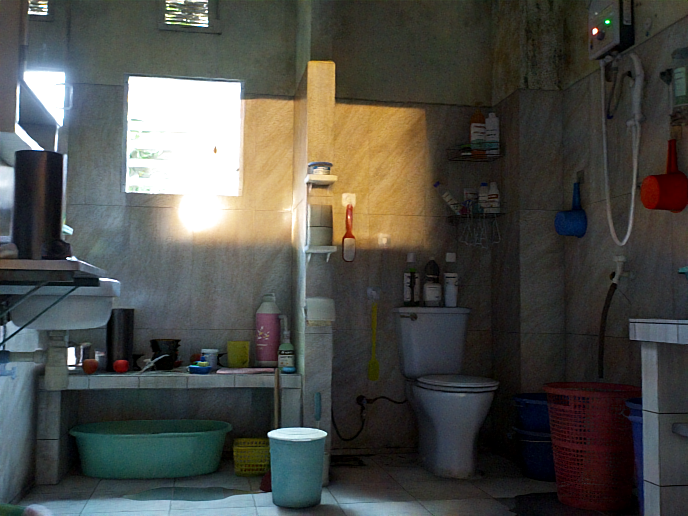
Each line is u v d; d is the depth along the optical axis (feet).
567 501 9.333
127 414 11.836
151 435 10.440
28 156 5.985
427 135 13.021
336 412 12.429
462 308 12.139
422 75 13.110
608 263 10.688
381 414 12.562
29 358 7.576
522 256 11.892
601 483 9.920
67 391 10.697
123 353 10.829
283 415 10.710
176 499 9.435
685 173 9.004
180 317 12.077
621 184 10.395
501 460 12.081
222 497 9.556
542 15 12.257
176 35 12.386
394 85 13.006
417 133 12.992
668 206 8.986
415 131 12.988
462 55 13.267
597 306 10.962
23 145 7.392
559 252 12.009
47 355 7.592
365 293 12.645
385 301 12.699
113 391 11.819
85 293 7.046
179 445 10.592
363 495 9.729
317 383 10.596
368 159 12.804
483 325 12.982
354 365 12.533
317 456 9.181
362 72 12.918
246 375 10.588
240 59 12.553
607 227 10.736
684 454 6.878
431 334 12.060
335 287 12.560
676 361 6.923
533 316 11.860
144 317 11.977
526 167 12.001
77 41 12.096
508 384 12.224
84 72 12.085
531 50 12.178
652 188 9.006
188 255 12.162
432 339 12.062
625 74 10.176
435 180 12.995
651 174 9.695
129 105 12.264
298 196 11.676
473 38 13.325
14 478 9.011
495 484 10.417
